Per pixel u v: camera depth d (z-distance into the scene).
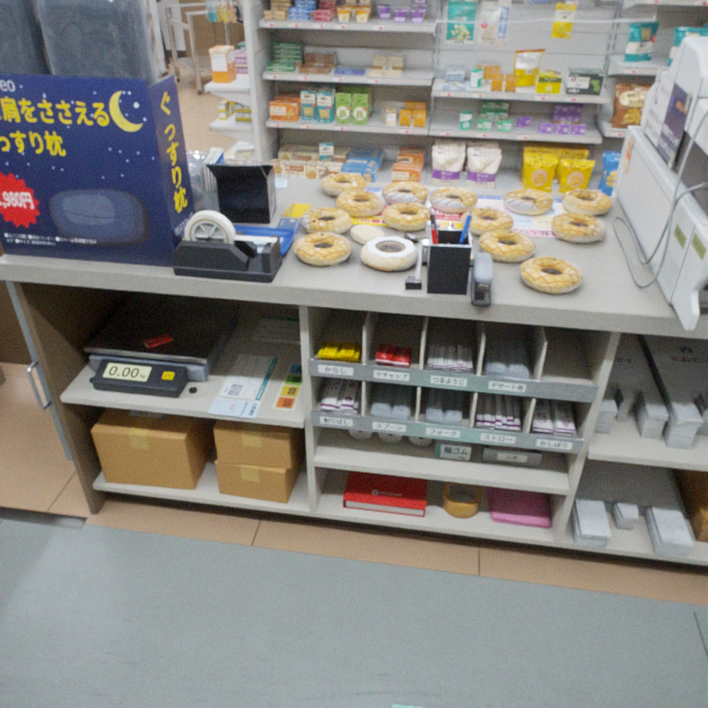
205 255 1.245
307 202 1.606
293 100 3.624
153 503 1.846
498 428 1.452
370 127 3.512
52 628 1.524
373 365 1.374
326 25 3.259
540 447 1.430
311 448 1.564
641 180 1.443
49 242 1.321
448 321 1.579
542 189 3.451
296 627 1.531
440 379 1.366
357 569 1.666
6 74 1.136
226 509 1.818
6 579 1.634
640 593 1.613
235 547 1.721
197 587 1.619
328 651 1.482
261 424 1.614
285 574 1.652
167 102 1.193
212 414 1.531
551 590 1.618
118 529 1.768
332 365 1.390
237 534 1.757
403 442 1.622
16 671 1.438
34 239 1.322
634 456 1.414
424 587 1.623
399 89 3.640
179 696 1.395
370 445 1.612
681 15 3.238
